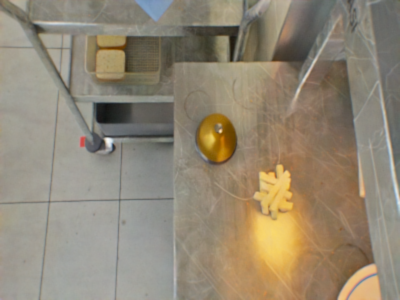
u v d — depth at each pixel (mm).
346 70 850
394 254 243
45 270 1584
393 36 269
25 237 1616
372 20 272
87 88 1238
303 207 767
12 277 1575
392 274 246
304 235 753
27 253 1600
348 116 822
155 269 1598
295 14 752
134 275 1589
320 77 795
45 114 1759
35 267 1587
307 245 748
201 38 1301
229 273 729
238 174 780
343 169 791
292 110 821
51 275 1580
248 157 791
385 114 254
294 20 767
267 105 823
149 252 1615
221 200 765
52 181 1680
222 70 841
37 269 1585
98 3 943
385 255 254
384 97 257
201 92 825
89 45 1278
